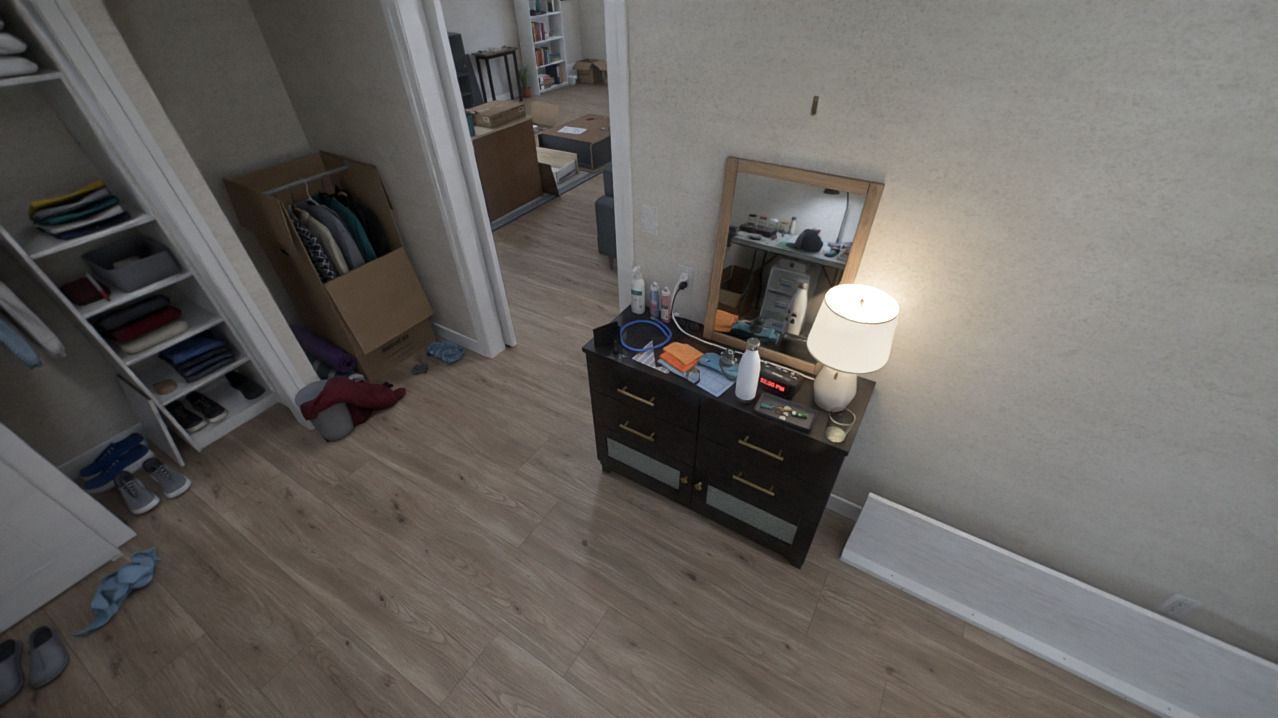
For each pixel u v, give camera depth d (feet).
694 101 5.418
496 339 10.685
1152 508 5.306
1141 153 3.849
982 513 6.463
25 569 6.561
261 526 7.760
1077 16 3.625
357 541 7.547
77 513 6.940
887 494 7.124
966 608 6.596
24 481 6.276
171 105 8.008
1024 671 6.116
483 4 24.815
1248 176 3.628
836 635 6.456
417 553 7.388
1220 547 5.168
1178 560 5.473
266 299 7.900
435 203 8.801
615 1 5.211
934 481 6.574
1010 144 4.228
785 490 6.208
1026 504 6.059
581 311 12.097
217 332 9.267
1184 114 3.621
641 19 5.226
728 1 4.721
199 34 8.011
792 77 4.798
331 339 10.055
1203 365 4.388
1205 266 4.020
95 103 5.748
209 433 8.942
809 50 4.603
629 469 7.870
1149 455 5.028
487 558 7.315
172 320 8.020
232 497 8.172
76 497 6.874
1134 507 5.399
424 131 7.867
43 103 6.913
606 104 26.900
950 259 4.972
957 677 6.076
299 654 6.362
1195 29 3.380
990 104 4.151
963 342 5.363
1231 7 3.253
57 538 6.733
